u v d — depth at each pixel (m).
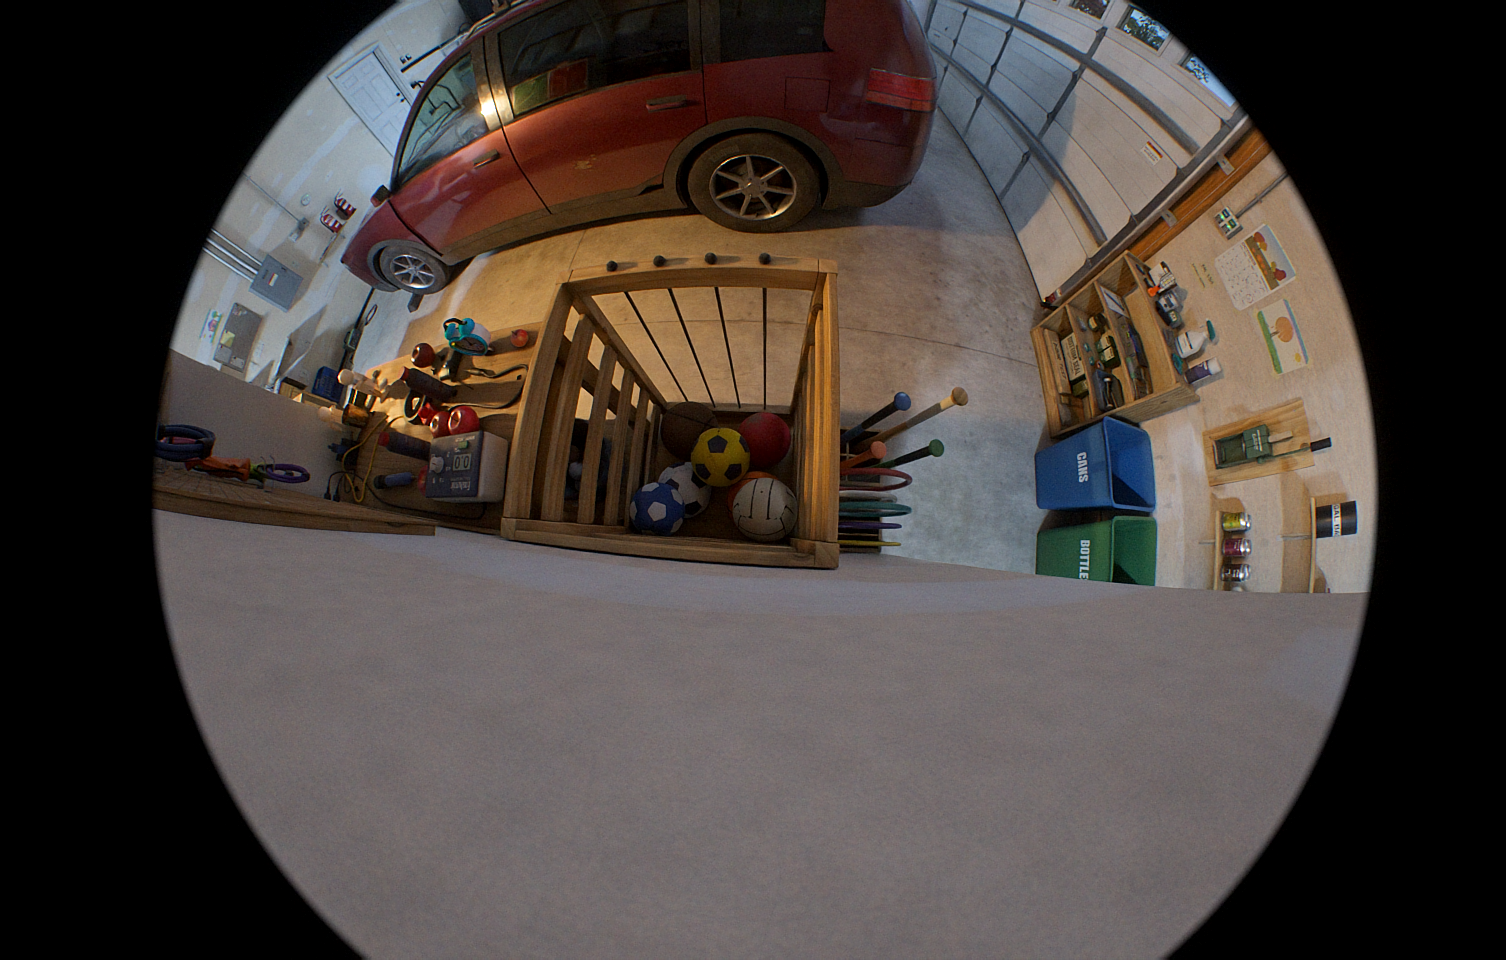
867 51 0.547
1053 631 0.139
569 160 1.005
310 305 0.979
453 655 0.078
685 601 0.232
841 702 0.092
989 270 1.703
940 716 0.077
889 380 1.596
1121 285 0.944
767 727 0.077
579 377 0.731
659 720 0.075
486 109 0.550
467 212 1.098
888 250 1.701
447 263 1.472
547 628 0.131
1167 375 0.847
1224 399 0.521
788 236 1.707
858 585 0.356
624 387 1.014
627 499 1.135
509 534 0.518
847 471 0.841
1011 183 1.567
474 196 1.006
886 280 1.671
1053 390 1.506
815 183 1.297
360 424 0.621
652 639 0.142
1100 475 1.044
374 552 0.176
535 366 0.556
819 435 0.666
